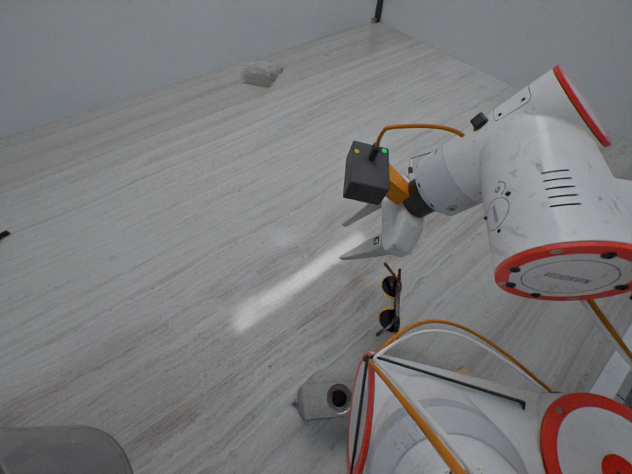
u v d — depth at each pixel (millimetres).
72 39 680
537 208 169
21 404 400
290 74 944
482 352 455
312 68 971
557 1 752
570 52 782
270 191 643
